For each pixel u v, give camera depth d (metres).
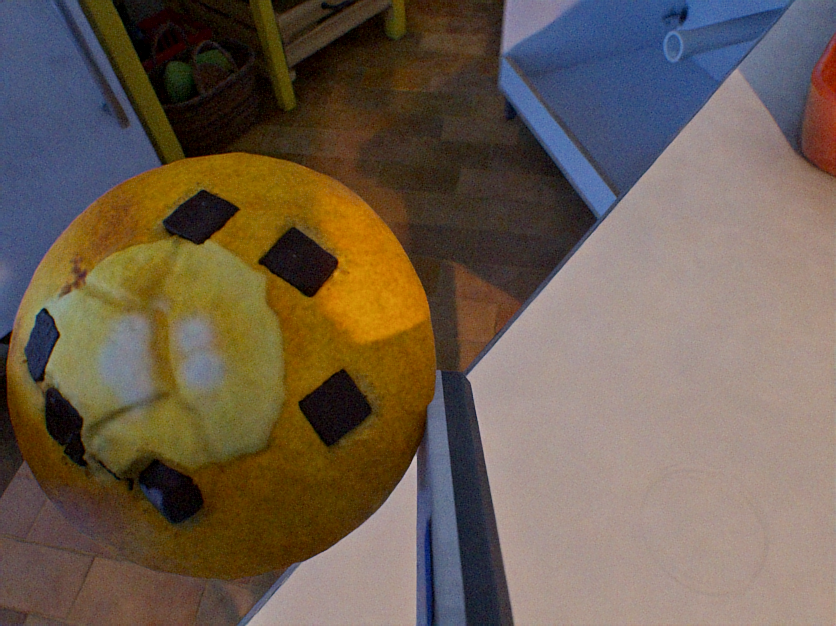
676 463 0.261
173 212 0.090
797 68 0.429
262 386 0.083
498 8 1.975
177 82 1.494
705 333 0.300
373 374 0.091
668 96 1.478
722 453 0.263
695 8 1.503
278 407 0.085
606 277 0.323
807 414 0.272
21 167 1.055
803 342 0.294
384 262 0.097
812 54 0.439
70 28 0.945
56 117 1.058
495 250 1.355
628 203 0.355
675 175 0.367
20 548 1.003
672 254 0.330
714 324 0.303
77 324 0.083
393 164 1.538
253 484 0.086
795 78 0.422
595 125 1.421
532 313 0.311
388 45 1.867
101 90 1.043
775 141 0.383
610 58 1.583
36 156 1.066
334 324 0.089
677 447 0.265
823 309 0.305
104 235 0.092
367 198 1.468
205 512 0.086
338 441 0.089
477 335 1.223
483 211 1.428
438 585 0.066
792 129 0.389
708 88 1.492
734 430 0.269
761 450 0.263
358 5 1.676
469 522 0.075
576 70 1.555
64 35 0.996
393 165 1.535
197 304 0.083
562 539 0.244
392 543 0.246
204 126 1.504
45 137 1.061
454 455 0.087
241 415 0.082
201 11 1.703
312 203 0.095
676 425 0.271
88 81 1.069
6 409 0.100
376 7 1.737
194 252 0.086
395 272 0.097
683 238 0.337
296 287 0.088
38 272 0.096
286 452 0.086
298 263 0.089
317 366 0.087
